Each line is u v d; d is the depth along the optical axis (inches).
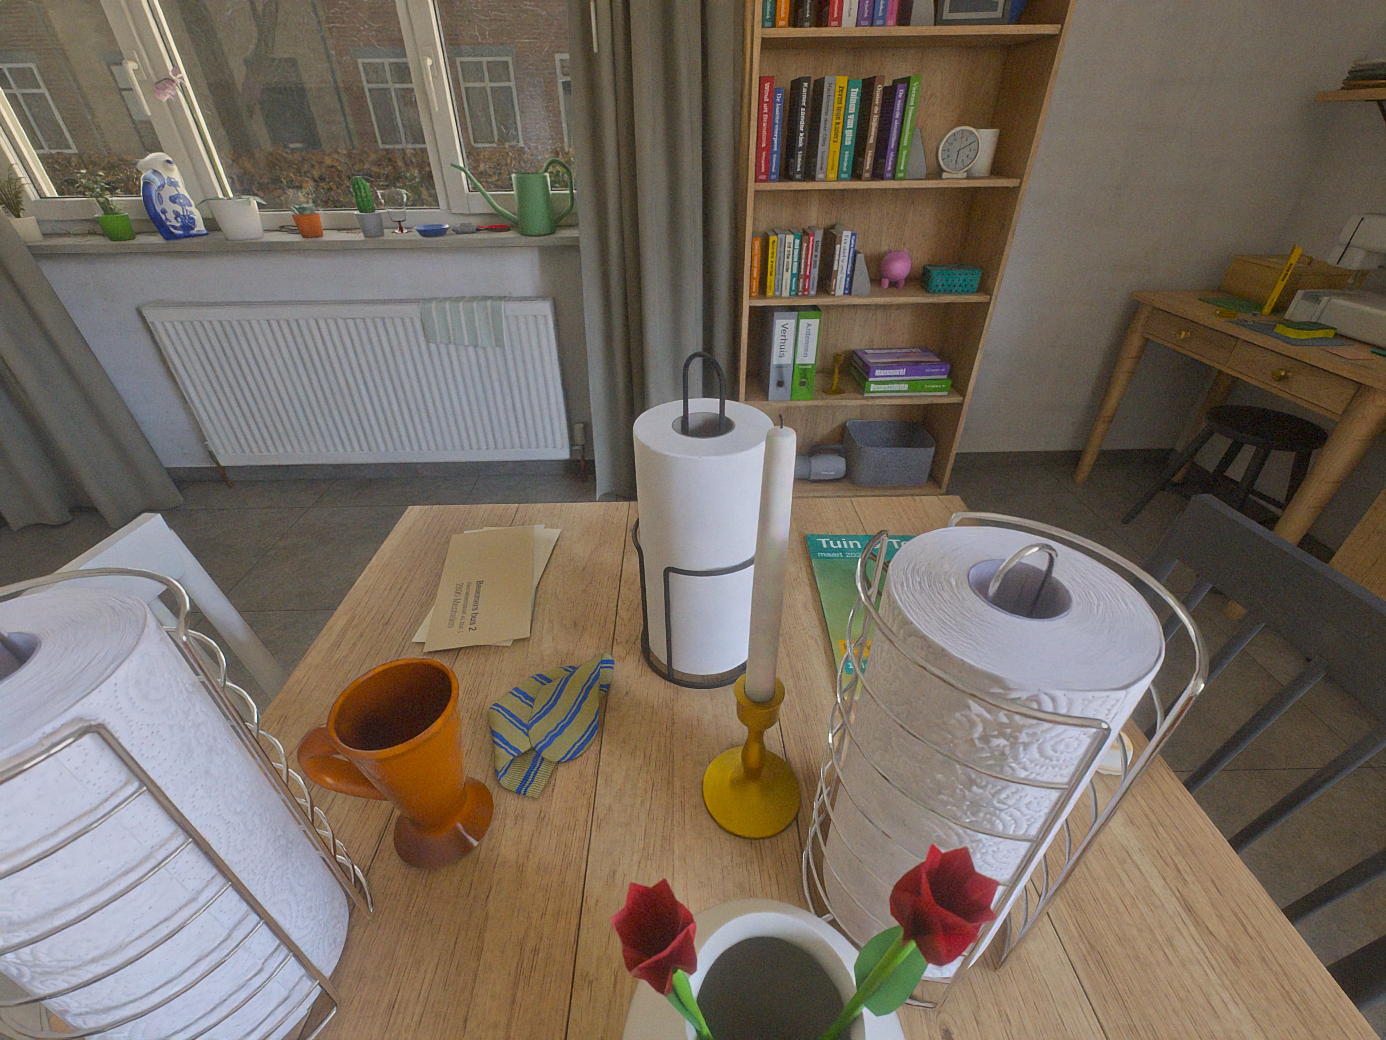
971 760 10.64
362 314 80.36
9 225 69.02
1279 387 62.56
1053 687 9.32
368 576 30.00
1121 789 10.86
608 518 34.22
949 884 8.11
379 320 80.97
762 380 85.30
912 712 11.16
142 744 10.25
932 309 84.20
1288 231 79.54
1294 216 78.73
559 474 99.32
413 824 17.95
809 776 20.45
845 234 70.21
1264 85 71.56
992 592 10.73
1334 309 62.71
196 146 76.27
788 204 76.52
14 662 10.65
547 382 86.15
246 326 81.06
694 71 61.37
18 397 80.14
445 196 79.88
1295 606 22.38
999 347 88.85
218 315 80.11
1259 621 23.78
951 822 10.86
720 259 72.11
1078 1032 14.60
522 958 16.05
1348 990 19.29
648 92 59.31
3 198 72.38
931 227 78.31
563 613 27.52
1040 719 8.85
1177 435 97.52
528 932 16.57
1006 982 15.47
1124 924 16.56
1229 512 24.87
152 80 71.76
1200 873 17.66
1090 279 83.66
